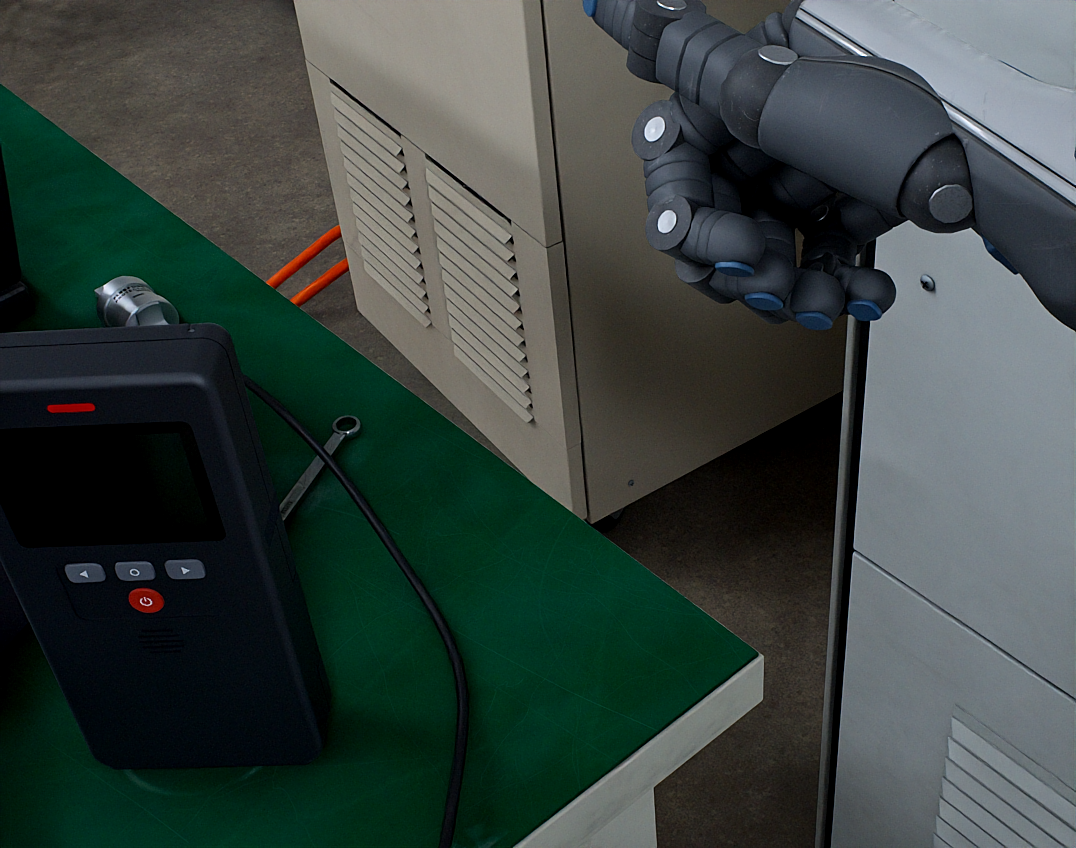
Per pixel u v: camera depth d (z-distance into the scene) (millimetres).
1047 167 411
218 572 455
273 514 463
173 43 2711
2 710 551
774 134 457
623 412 1475
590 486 1507
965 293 691
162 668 486
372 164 1567
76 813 513
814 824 1347
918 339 732
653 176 513
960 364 716
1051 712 789
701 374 1513
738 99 461
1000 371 697
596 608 565
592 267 1344
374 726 531
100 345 418
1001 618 785
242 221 2220
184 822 506
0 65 2700
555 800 501
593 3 514
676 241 500
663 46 484
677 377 1494
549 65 1198
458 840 492
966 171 427
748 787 1383
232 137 2421
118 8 2850
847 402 803
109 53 2701
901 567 834
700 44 474
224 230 2205
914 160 431
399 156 1507
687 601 564
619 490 1537
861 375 788
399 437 652
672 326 1449
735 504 1672
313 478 629
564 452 1465
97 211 820
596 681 538
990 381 705
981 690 829
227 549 448
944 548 795
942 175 428
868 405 788
